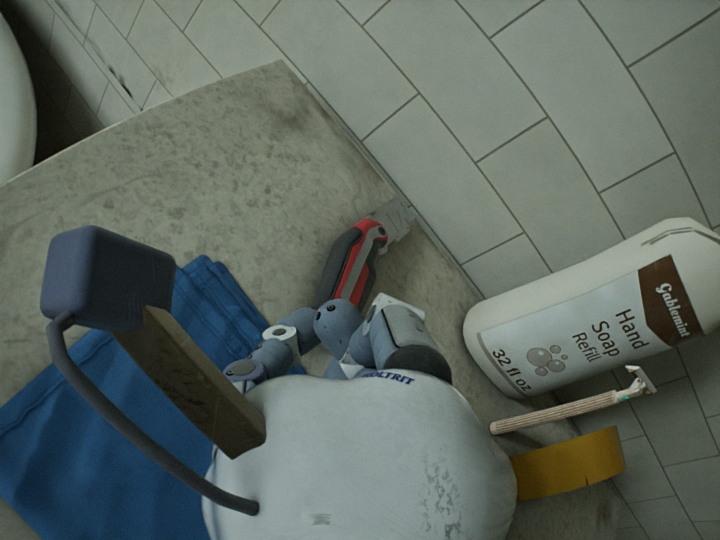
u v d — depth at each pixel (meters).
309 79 0.402
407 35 0.340
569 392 0.476
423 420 0.096
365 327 0.169
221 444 0.093
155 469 0.183
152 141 0.251
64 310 0.070
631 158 0.313
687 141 0.281
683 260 0.246
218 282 0.246
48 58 0.547
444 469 0.090
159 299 0.087
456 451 0.094
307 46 0.382
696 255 0.241
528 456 0.314
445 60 0.339
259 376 0.174
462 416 0.101
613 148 0.316
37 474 0.145
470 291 0.416
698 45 0.241
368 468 0.088
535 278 0.418
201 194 0.263
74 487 0.154
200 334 0.226
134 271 0.081
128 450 0.178
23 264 0.176
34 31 0.527
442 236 0.439
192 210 0.255
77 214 0.204
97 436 0.171
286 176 0.316
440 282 0.390
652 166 0.307
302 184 0.324
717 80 0.247
